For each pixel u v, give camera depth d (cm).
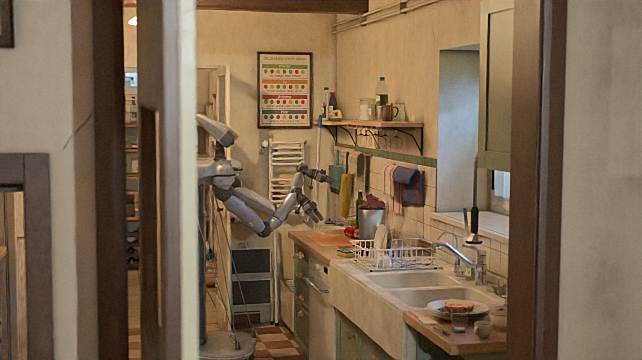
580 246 227.4
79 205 195.5
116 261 197.1
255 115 672.6
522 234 230.5
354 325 435.4
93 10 191.3
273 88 673.8
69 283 196.4
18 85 190.2
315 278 511.2
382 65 570.2
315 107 683.7
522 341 231.6
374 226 489.8
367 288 398.7
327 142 688.5
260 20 667.5
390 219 556.3
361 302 408.5
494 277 403.9
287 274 689.5
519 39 230.4
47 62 191.3
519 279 232.6
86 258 196.9
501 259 399.7
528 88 225.9
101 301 197.0
